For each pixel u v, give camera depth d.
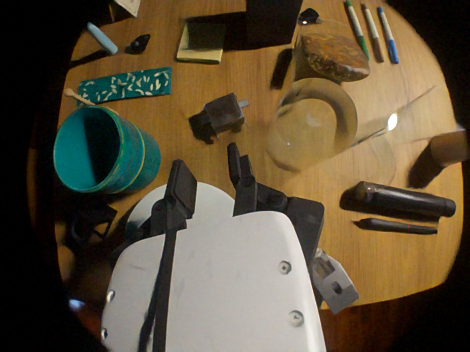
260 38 0.310
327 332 1.001
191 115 0.319
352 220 0.305
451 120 0.315
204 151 0.315
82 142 0.252
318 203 0.105
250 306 0.064
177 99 0.321
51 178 1.014
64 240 0.307
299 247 0.081
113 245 0.306
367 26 0.328
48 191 0.986
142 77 0.319
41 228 0.902
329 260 0.226
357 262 0.301
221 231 0.091
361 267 0.300
